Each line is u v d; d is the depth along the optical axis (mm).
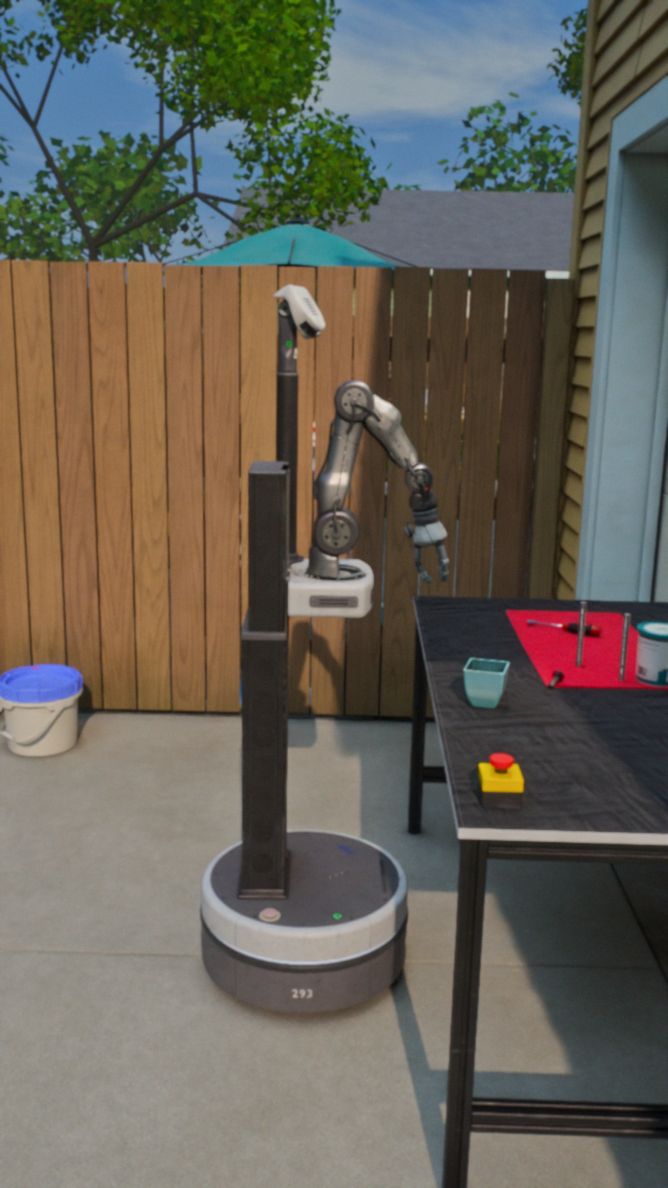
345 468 2332
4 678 3943
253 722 2394
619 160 3206
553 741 2078
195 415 3971
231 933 2422
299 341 3898
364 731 4190
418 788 3301
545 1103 1875
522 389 3924
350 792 3634
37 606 4166
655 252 3261
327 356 3909
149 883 3014
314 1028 2403
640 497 3447
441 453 3988
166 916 2847
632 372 3351
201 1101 2169
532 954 2707
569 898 2980
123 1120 2113
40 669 4055
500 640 2754
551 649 2670
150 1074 2244
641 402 3373
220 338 3901
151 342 3909
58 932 2762
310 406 3955
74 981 2556
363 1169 2002
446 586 4114
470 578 4104
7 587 4149
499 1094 2206
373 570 4104
